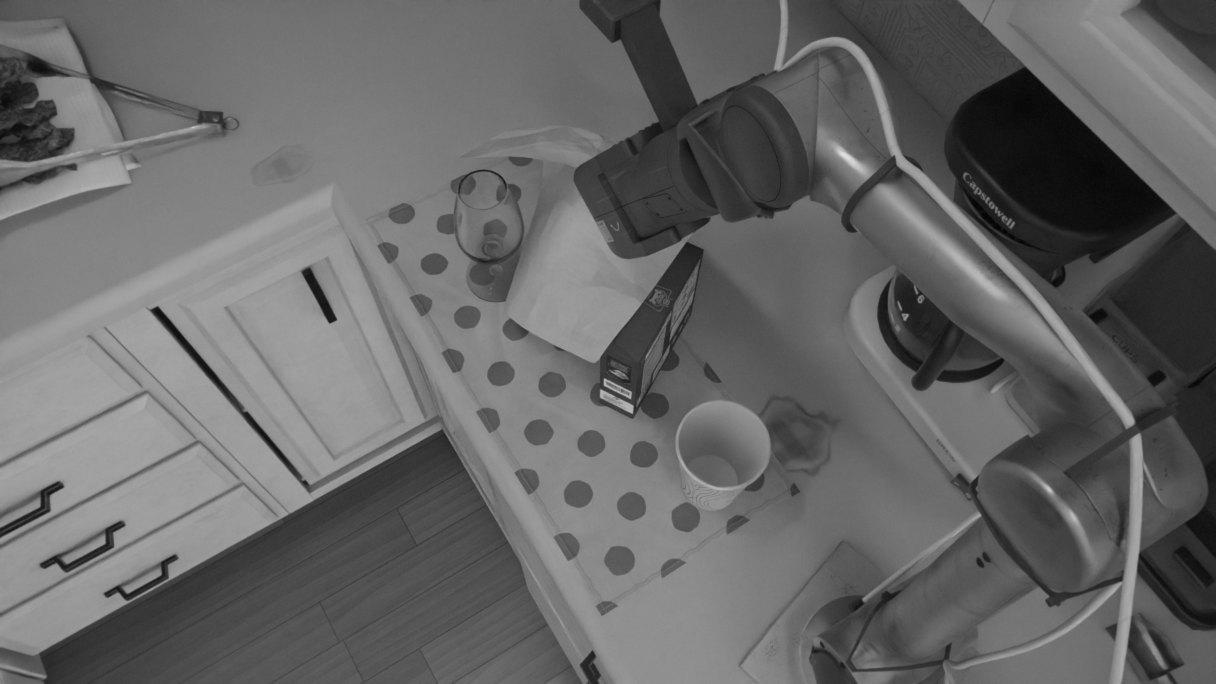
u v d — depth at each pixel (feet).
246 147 3.586
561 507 3.000
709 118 1.846
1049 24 1.634
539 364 3.210
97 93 3.580
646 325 2.795
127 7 3.880
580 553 2.939
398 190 3.508
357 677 5.632
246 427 4.657
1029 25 1.673
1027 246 2.345
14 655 5.265
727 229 3.445
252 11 3.875
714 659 2.810
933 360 2.716
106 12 3.868
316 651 5.693
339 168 3.548
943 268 1.447
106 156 3.450
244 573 5.887
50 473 4.000
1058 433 1.434
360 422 5.311
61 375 3.551
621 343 2.769
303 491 5.573
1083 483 1.356
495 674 5.644
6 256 3.379
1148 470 1.355
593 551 2.942
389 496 6.102
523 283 3.053
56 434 3.892
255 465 5.009
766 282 3.353
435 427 5.874
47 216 3.451
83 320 3.309
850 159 1.570
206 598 5.821
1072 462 1.377
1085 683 2.788
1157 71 1.512
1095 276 2.836
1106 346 1.367
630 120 3.651
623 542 2.954
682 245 2.907
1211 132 1.477
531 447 3.084
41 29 3.725
